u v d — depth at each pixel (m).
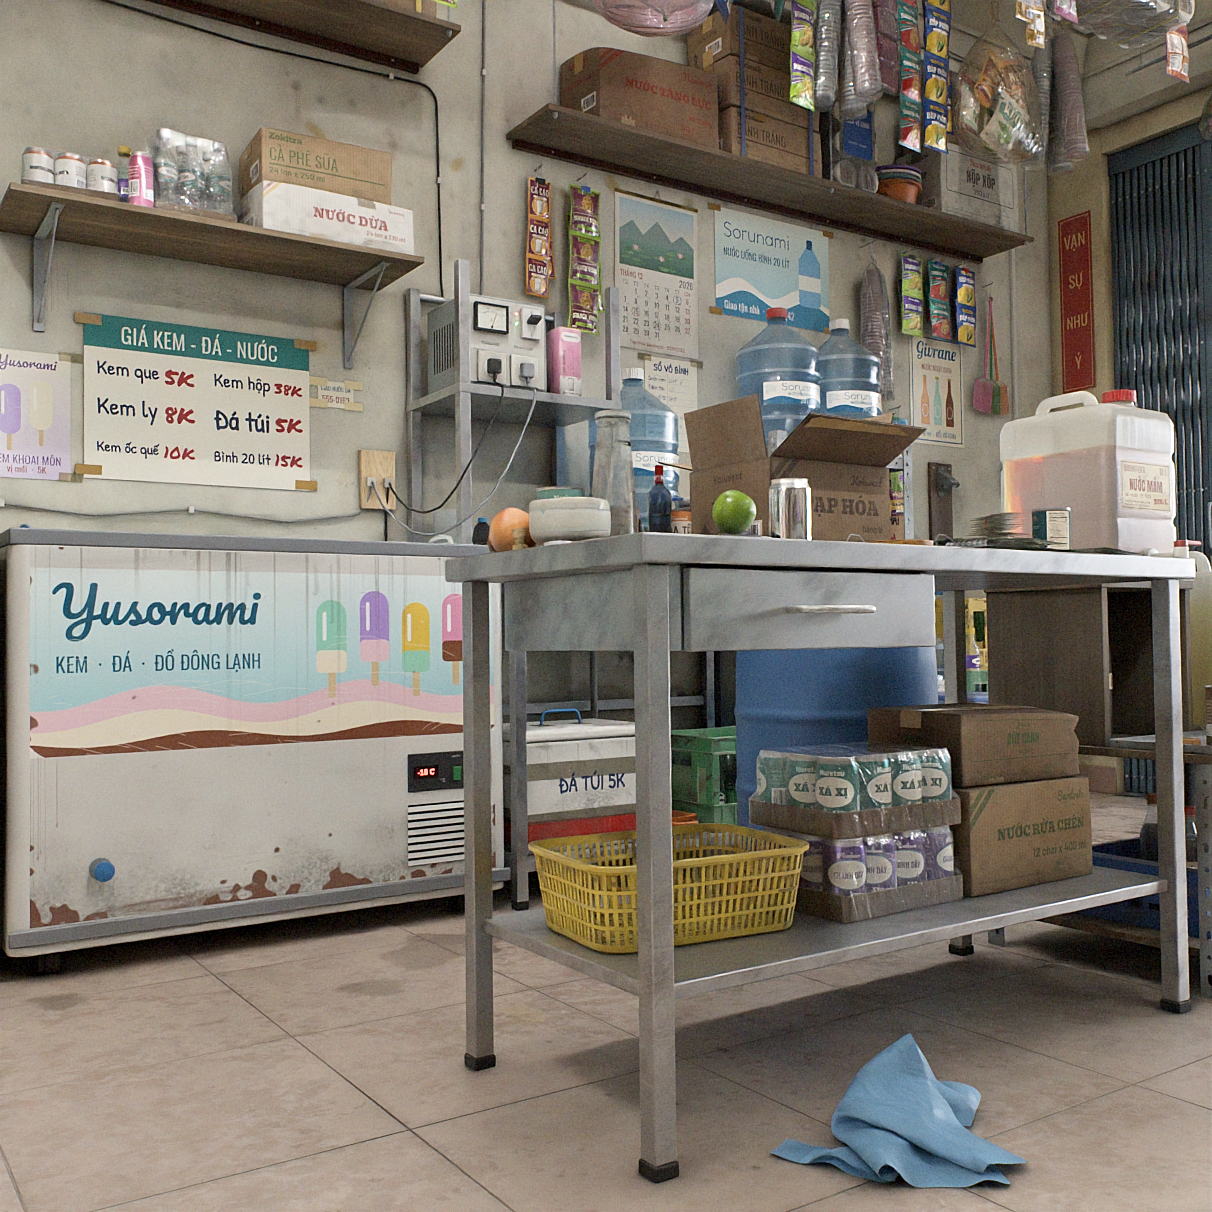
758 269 4.099
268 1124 1.588
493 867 2.793
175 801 2.401
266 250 2.959
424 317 3.399
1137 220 4.719
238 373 3.096
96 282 2.915
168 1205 1.362
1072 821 2.040
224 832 2.453
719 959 1.551
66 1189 1.405
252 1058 1.841
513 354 3.236
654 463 3.432
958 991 2.141
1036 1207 1.331
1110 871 2.092
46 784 2.271
